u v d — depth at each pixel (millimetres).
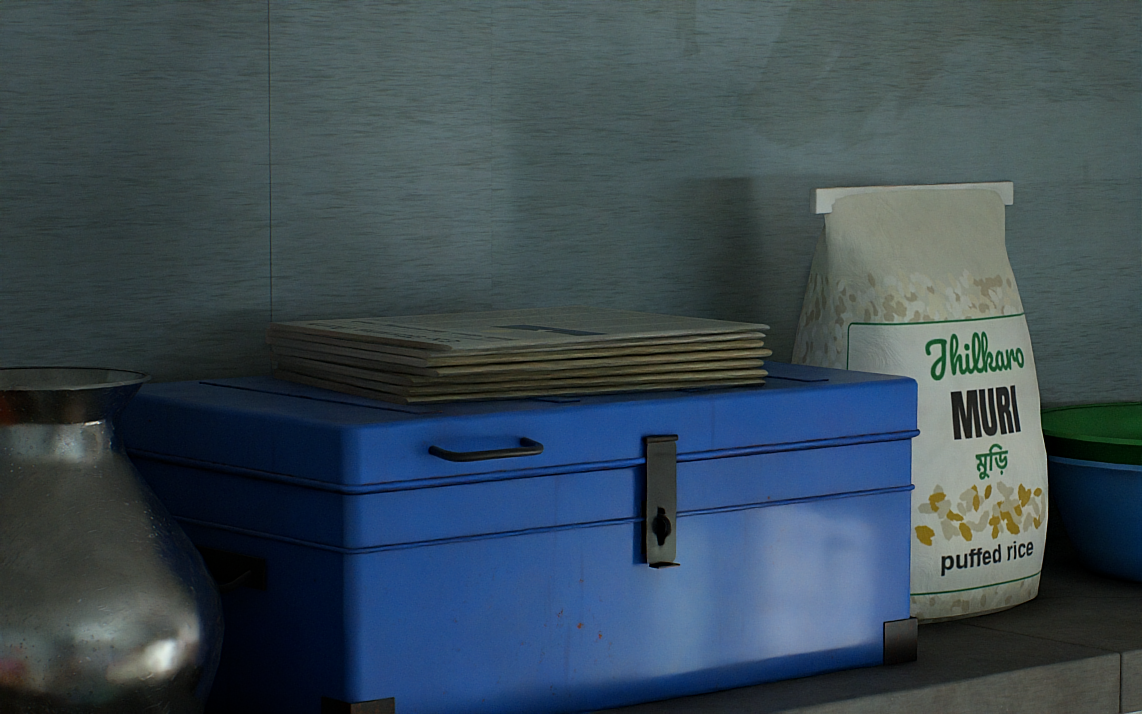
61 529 2486
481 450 2694
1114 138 3863
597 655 2799
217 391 2849
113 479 2534
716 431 2866
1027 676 3026
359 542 2625
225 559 2741
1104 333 3877
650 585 2833
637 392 2873
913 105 3637
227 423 2725
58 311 2938
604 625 2802
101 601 2472
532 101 3279
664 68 3392
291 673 2688
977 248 3330
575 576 2777
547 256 3307
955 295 3268
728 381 2919
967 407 3250
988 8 3705
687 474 2852
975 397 3259
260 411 2700
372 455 2621
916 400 3030
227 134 3043
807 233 3544
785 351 3536
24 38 2895
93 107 2947
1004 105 3734
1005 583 3302
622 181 3365
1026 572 3332
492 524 2713
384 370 2814
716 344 2927
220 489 2746
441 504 2676
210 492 2757
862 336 3211
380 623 2644
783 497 2931
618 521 2800
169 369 3020
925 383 3218
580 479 2772
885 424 3004
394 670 2657
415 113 3184
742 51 3462
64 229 2936
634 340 2873
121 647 2475
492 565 2716
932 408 3220
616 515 2802
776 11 3490
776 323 3524
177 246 3016
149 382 3007
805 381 2981
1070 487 3511
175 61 3000
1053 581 3522
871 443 2999
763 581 2922
